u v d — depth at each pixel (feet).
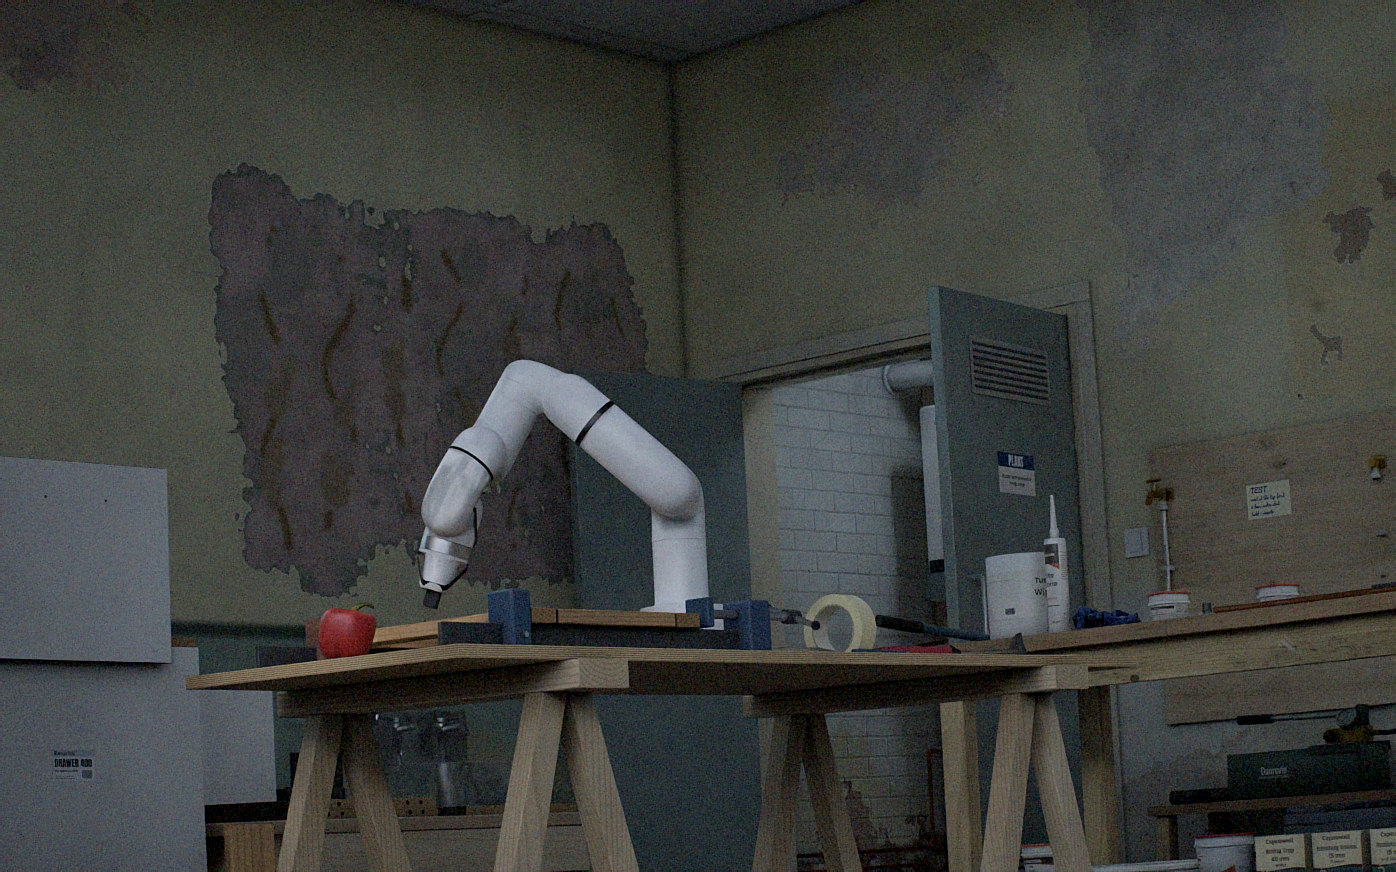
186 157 26.132
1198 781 25.608
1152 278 26.392
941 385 25.139
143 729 15.455
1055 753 14.042
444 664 11.366
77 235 25.072
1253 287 25.548
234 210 26.489
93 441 24.919
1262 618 18.279
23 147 24.733
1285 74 25.420
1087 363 26.836
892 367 33.423
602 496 28.705
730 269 30.465
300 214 27.097
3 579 14.779
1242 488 25.425
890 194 28.864
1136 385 26.449
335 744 12.609
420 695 12.071
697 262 30.840
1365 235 24.694
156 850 15.398
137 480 15.543
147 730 15.475
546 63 29.908
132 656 15.351
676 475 12.765
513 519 28.667
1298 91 25.305
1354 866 17.942
